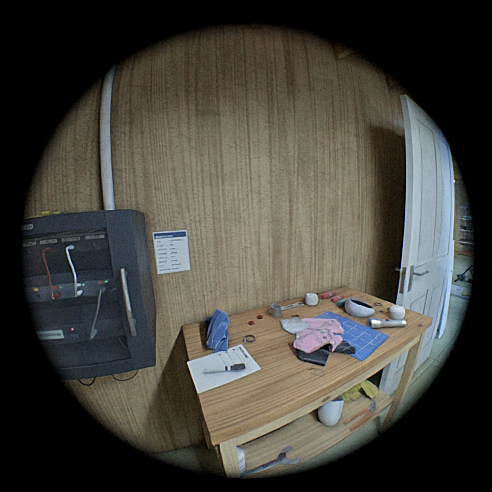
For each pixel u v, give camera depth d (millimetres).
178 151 796
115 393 822
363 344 699
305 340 712
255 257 1013
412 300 1141
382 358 646
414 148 925
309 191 1087
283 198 1028
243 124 886
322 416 871
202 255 902
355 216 1264
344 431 818
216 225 907
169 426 956
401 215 1493
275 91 922
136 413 874
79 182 669
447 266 1391
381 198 1355
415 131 921
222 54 792
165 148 775
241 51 822
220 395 524
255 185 955
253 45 838
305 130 1022
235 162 899
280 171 998
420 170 987
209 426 429
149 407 898
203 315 946
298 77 960
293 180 1036
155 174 776
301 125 1008
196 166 835
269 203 999
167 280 856
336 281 1278
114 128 687
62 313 578
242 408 480
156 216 801
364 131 1203
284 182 1016
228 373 604
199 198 860
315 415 936
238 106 864
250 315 979
